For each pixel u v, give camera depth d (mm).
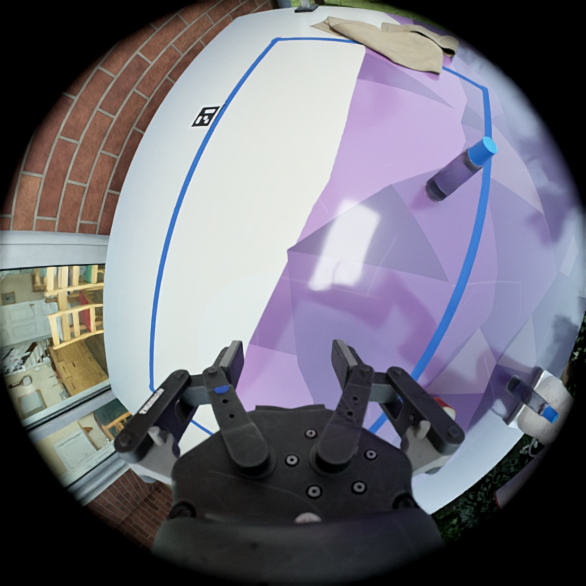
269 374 298
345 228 247
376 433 265
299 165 250
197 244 304
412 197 218
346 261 252
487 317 204
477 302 207
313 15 173
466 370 219
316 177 247
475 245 200
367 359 258
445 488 232
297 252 266
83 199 313
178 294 326
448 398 229
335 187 243
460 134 176
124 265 369
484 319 205
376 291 246
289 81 231
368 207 236
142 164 330
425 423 53
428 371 236
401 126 204
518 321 184
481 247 198
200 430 368
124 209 357
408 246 229
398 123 204
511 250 180
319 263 260
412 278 232
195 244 305
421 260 226
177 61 278
